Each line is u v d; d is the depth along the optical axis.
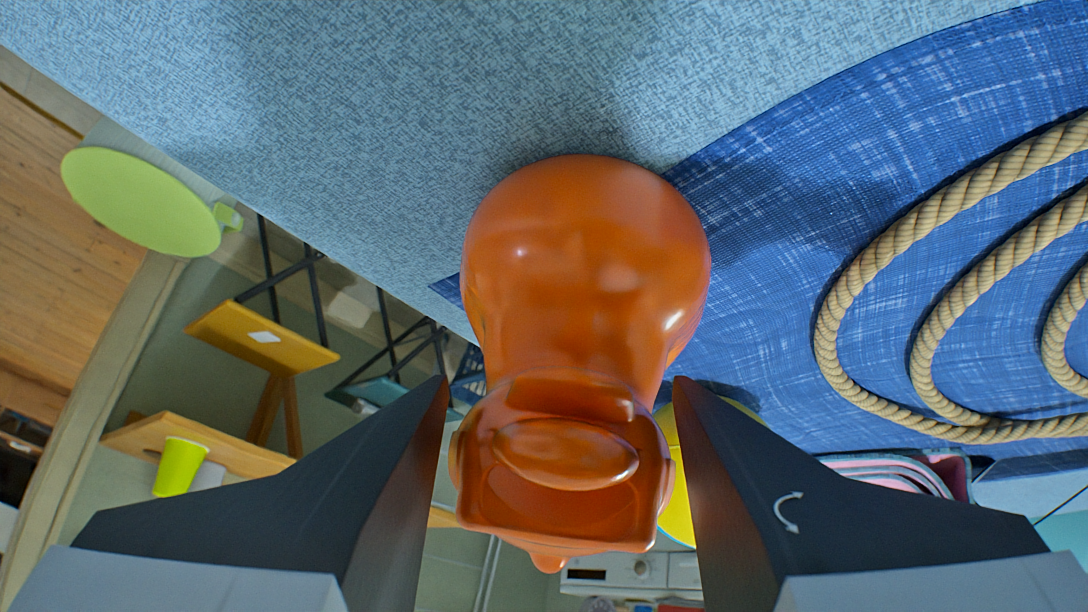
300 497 0.073
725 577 0.080
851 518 0.069
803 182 0.137
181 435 1.052
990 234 0.143
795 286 0.175
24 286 2.372
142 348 1.450
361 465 0.082
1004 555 0.061
